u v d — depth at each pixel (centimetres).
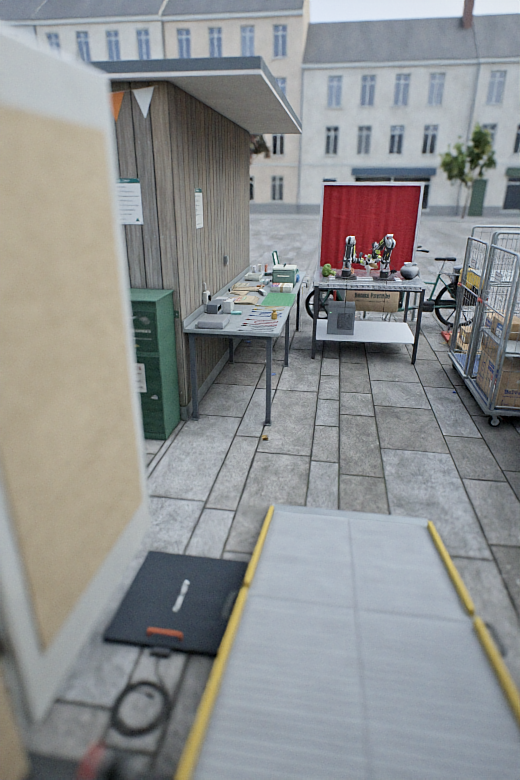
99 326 146.7
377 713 138.5
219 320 370.4
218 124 437.4
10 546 112.0
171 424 377.1
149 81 309.2
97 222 141.3
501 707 142.8
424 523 274.6
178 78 302.5
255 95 355.2
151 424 363.3
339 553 234.1
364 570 218.9
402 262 587.9
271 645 165.5
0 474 106.9
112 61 298.0
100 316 146.9
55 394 125.4
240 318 400.3
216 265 463.1
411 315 711.9
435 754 126.0
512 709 141.6
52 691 134.6
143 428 365.7
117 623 208.9
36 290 114.5
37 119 110.7
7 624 114.2
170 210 337.6
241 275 581.0
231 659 157.9
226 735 129.0
